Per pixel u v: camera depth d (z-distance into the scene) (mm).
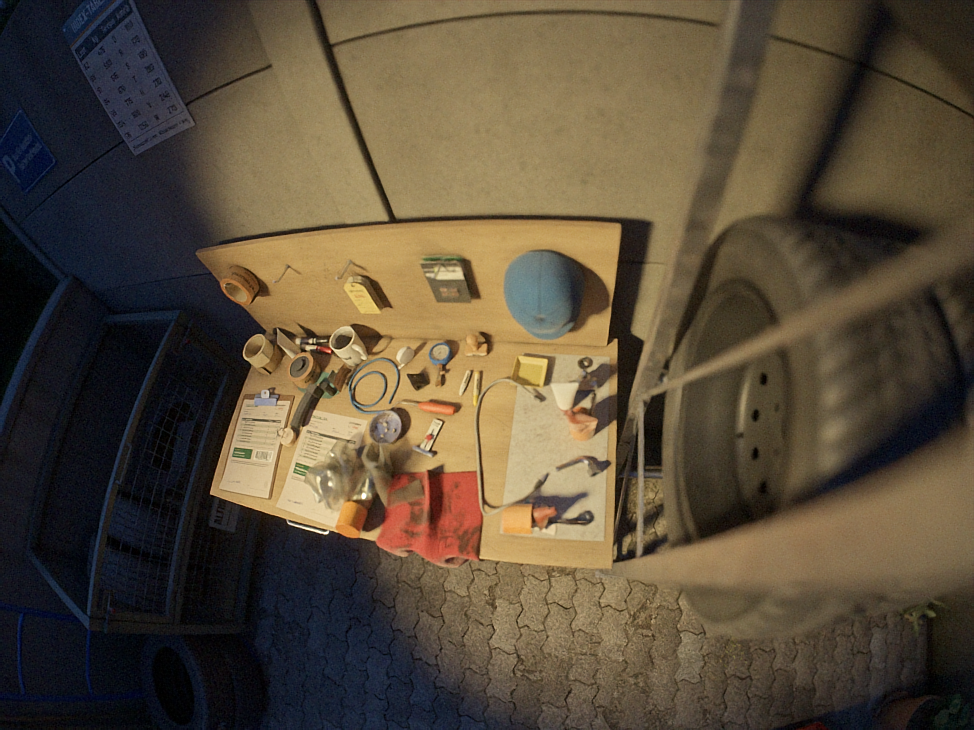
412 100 556
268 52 410
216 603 1234
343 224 813
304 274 853
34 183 416
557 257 768
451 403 1007
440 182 720
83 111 344
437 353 1060
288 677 1231
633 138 620
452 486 901
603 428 972
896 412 257
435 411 980
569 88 543
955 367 276
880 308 294
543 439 959
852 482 256
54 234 635
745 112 319
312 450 936
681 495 680
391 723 1189
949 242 96
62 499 779
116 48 272
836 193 649
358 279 854
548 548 837
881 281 137
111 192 582
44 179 431
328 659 1307
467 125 607
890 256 348
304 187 706
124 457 789
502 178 712
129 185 584
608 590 1517
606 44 472
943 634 1166
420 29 443
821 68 440
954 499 79
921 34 121
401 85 528
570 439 959
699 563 323
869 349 276
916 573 88
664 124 588
